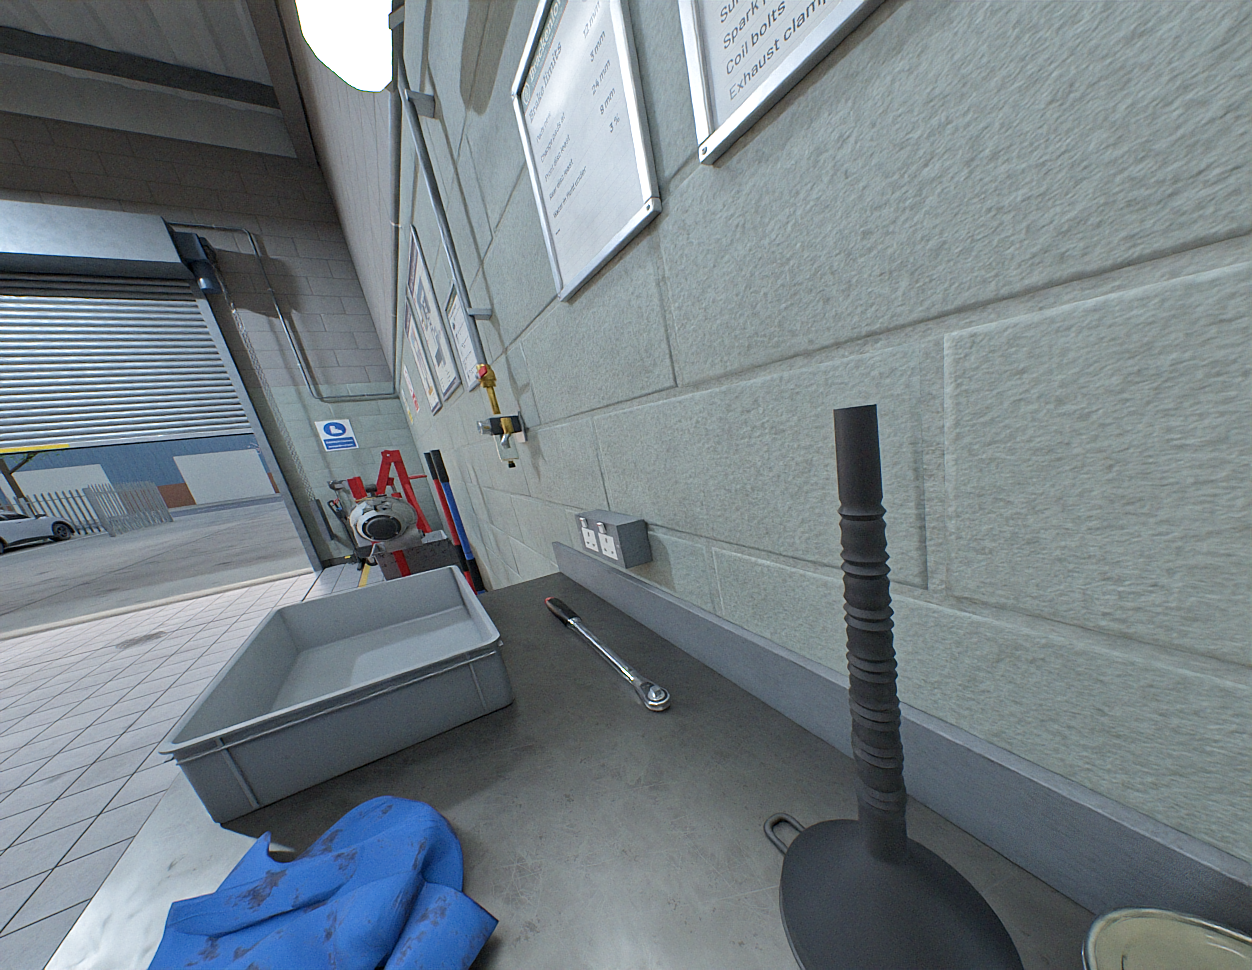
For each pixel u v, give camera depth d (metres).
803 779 0.342
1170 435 0.169
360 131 1.541
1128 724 0.208
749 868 0.279
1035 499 0.211
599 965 0.238
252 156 3.684
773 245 0.290
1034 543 0.217
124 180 3.342
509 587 0.913
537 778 0.378
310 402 4.099
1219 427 0.159
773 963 0.229
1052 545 0.211
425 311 1.498
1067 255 0.177
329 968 0.240
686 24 0.283
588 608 0.745
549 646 0.623
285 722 0.383
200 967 0.259
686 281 0.370
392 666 0.617
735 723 0.415
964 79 0.187
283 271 3.879
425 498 4.710
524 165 0.561
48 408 3.264
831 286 0.265
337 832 0.337
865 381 0.266
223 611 3.267
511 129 0.559
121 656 2.601
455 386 1.420
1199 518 0.169
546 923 0.263
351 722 0.409
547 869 0.296
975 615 0.254
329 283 4.055
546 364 0.704
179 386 3.596
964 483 0.236
